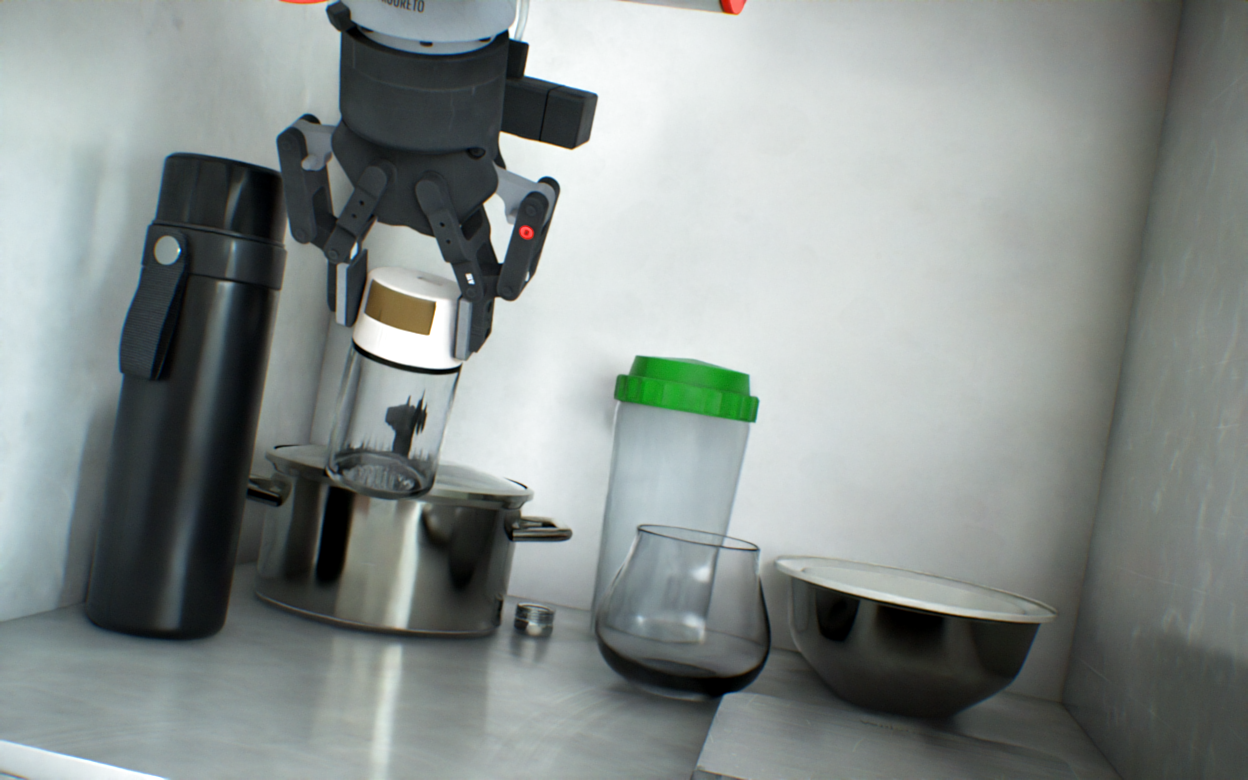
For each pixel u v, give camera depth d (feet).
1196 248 2.628
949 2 3.233
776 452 3.275
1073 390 3.175
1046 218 3.191
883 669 2.608
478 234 2.252
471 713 2.174
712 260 3.306
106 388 2.443
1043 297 3.189
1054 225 3.188
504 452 3.374
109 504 2.298
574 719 2.248
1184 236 2.744
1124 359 3.128
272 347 3.127
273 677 2.185
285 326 3.179
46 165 2.150
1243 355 2.196
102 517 2.315
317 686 2.177
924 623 2.568
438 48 1.988
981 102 3.218
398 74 1.989
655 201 3.329
